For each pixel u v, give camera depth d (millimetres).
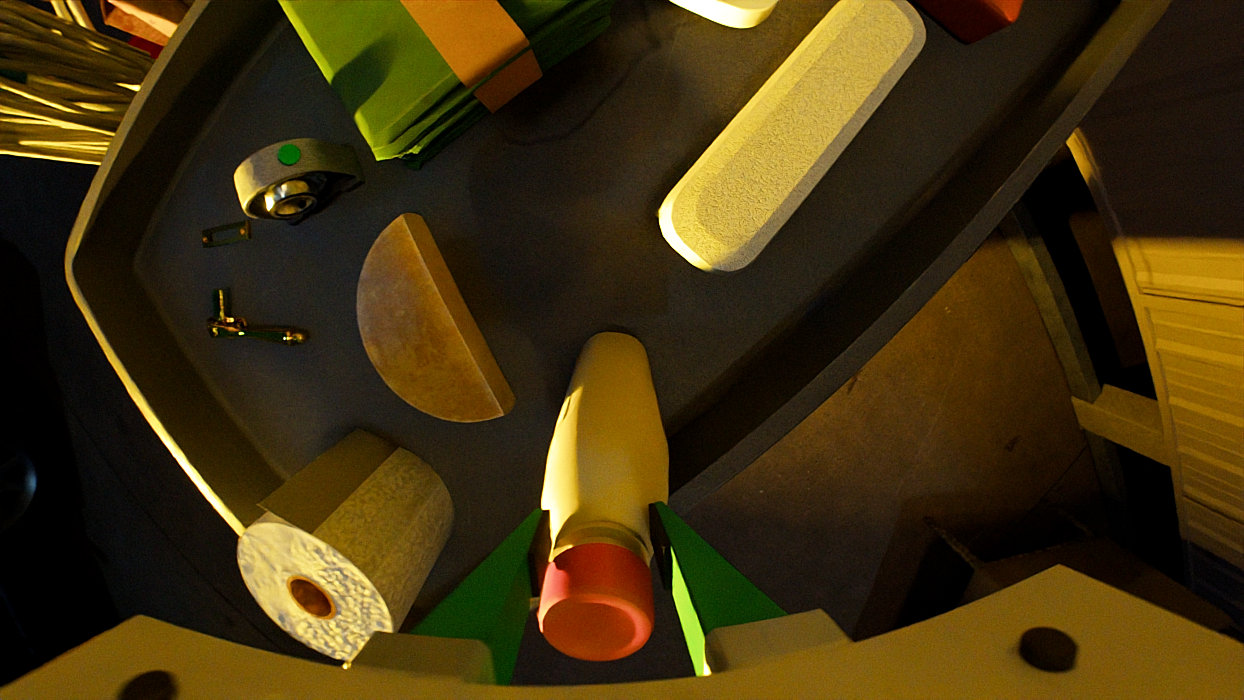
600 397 161
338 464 246
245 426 298
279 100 252
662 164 258
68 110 208
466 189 263
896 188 256
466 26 190
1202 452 612
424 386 256
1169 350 600
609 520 122
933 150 250
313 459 301
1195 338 527
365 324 252
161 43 350
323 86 251
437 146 247
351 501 222
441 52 192
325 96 252
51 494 1122
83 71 212
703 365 280
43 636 1003
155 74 187
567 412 160
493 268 272
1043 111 201
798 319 273
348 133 257
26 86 168
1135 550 1125
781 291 270
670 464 257
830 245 264
